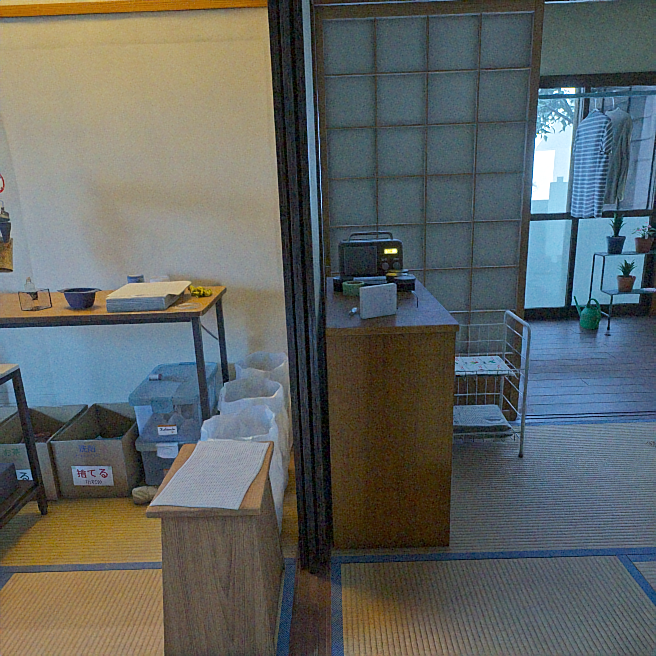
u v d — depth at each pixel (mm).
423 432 1631
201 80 2201
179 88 2209
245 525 1276
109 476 2065
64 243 2383
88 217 2352
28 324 1986
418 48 2200
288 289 1437
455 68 2220
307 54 1611
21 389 1863
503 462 2246
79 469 2060
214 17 2138
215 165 2292
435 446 1644
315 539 1707
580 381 3099
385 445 1643
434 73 2225
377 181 2320
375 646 1376
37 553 1782
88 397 2584
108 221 2357
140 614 1509
